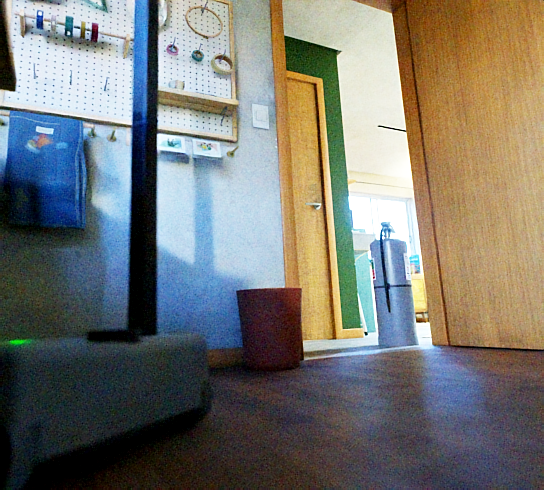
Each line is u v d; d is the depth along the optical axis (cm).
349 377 118.6
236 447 58.4
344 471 48.0
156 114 84.2
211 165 170.4
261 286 168.9
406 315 222.3
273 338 141.3
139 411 56.9
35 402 44.3
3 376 43.9
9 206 128.7
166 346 63.5
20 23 142.9
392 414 73.8
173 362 64.2
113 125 156.9
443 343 211.3
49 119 139.6
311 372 131.9
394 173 672.1
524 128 176.5
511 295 177.9
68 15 155.6
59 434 46.2
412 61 241.0
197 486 45.3
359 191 655.0
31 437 43.5
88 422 49.7
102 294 143.5
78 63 153.6
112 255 147.4
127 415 55.0
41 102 145.5
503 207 183.0
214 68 172.8
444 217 210.5
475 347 195.7
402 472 47.0
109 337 57.2
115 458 55.6
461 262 200.5
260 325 142.3
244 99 183.4
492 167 188.6
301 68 336.1
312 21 316.9
